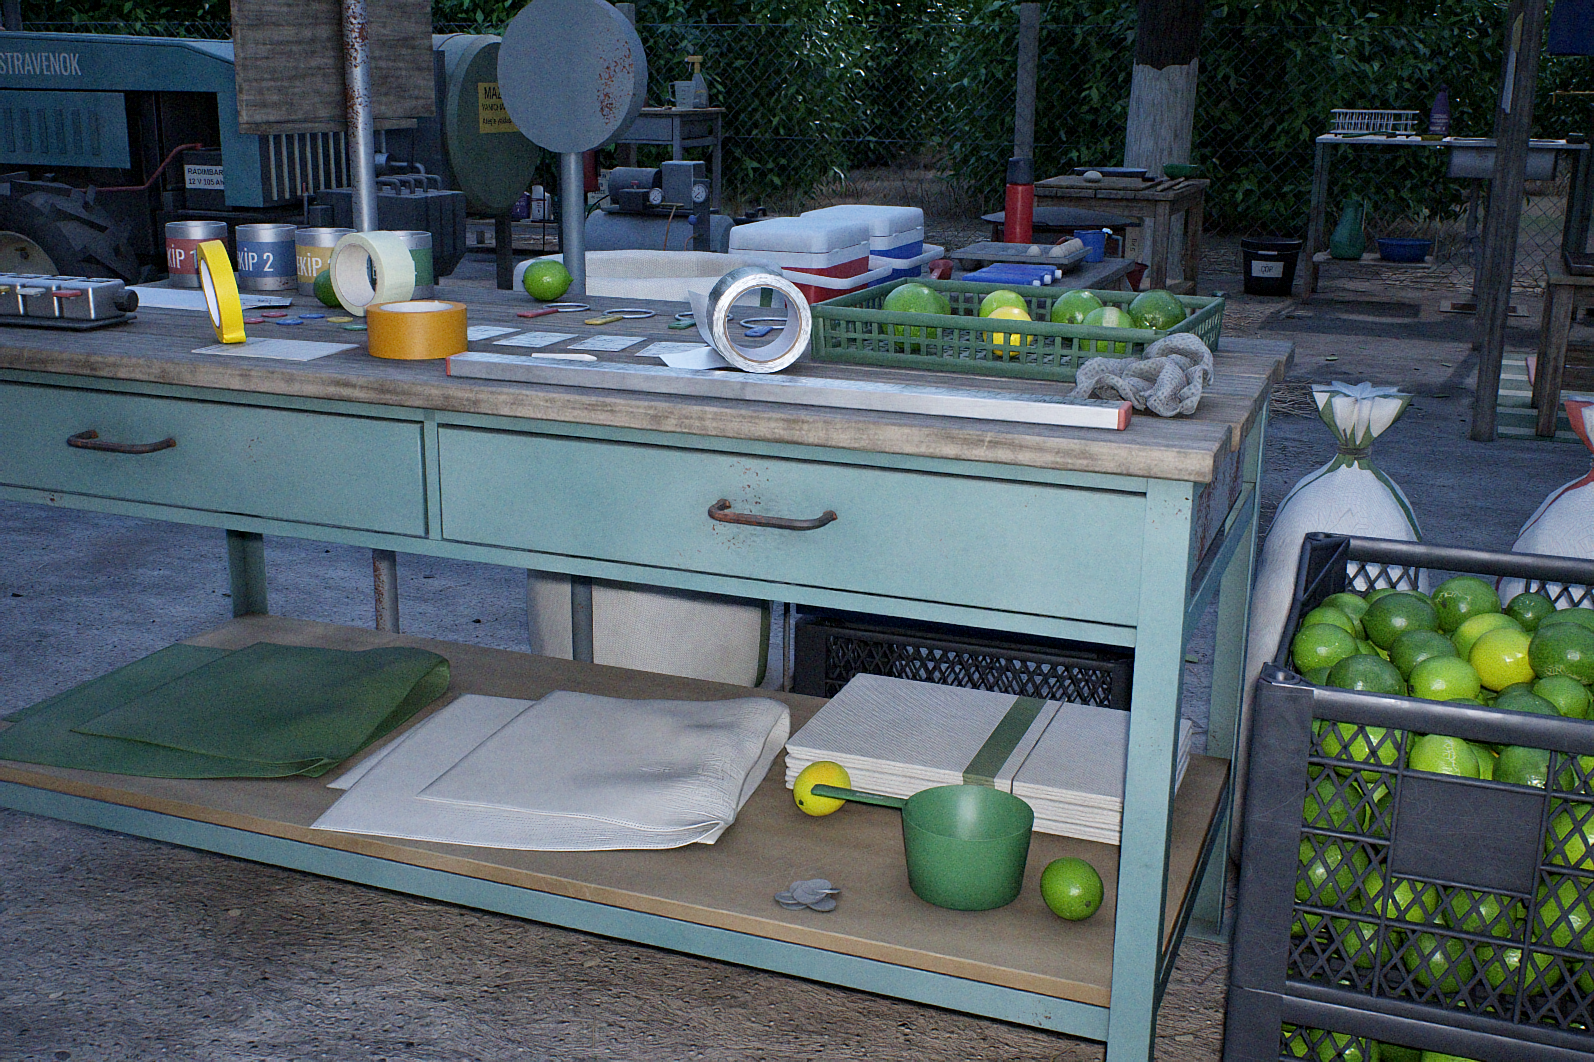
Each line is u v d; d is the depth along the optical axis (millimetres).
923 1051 1947
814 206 13293
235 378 1799
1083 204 6737
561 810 1977
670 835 1927
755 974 2105
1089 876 1736
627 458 1671
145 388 1877
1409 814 1433
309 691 2352
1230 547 1860
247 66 2540
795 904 1779
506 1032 1973
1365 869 1463
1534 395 5764
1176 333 1735
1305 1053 1525
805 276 4016
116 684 2379
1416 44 10840
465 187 7586
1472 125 12030
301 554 3881
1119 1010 1623
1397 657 1640
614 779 2062
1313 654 1650
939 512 1565
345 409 1785
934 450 1532
